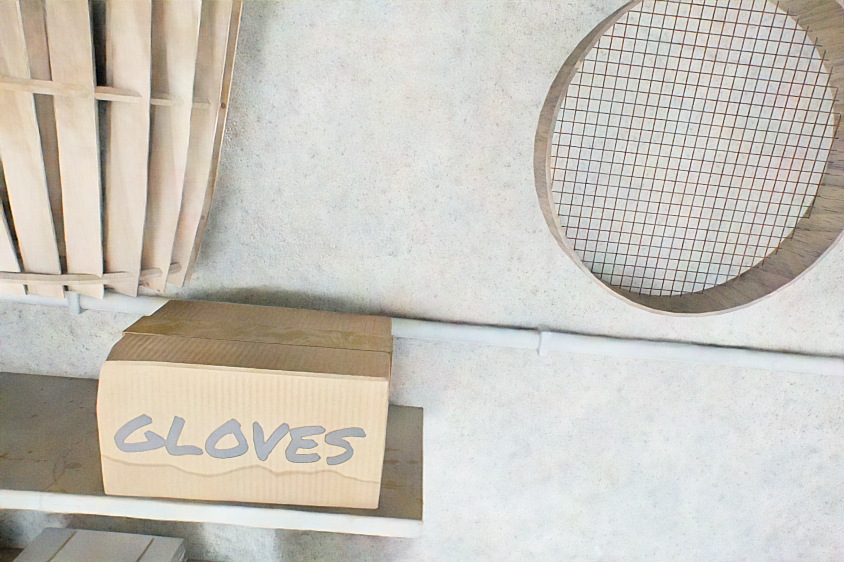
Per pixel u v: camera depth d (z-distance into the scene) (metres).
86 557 0.752
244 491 0.545
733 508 0.841
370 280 0.723
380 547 0.854
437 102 0.658
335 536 0.847
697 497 0.834
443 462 0.809
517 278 0.725
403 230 0.704
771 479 0.826
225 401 0.513
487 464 0.811
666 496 0.833
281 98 0.654
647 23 0.634
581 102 0.660
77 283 0.543
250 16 0.627
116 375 0.504
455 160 0.678
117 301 0.701
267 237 0.704
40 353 0.748
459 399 0.778
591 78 0.652
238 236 0.703
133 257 0.560
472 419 0.788
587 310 0.740
